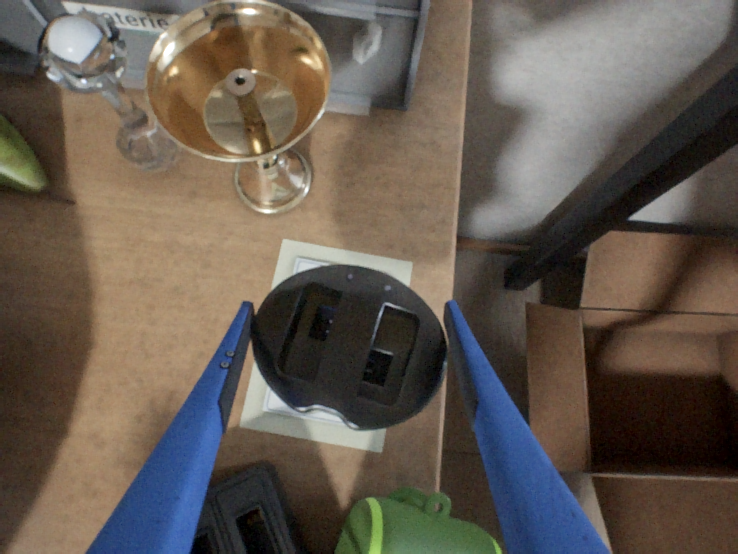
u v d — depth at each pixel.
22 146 0.283
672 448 0.993
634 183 0.568
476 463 0.976
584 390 0.839
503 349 1.031
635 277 0.857
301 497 0.263
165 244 0.293
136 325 0.281
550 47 0.502
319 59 0.219
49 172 0.301
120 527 0.121
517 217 0.917
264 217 0.299
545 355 0.807
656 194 0.579
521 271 0.943
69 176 0.301
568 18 0.464
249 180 0.286
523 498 0.131
